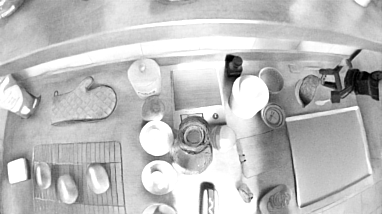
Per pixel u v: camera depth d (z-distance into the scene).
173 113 0.637
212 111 0.637
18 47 0.185
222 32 0.204
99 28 0.185
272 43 0.659
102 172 0.536
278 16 0.192
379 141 0.538
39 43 0.184
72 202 0.510
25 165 0.548
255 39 0.640
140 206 0.555
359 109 0.674
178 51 0.681
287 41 0.645
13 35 0.195
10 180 0.511
